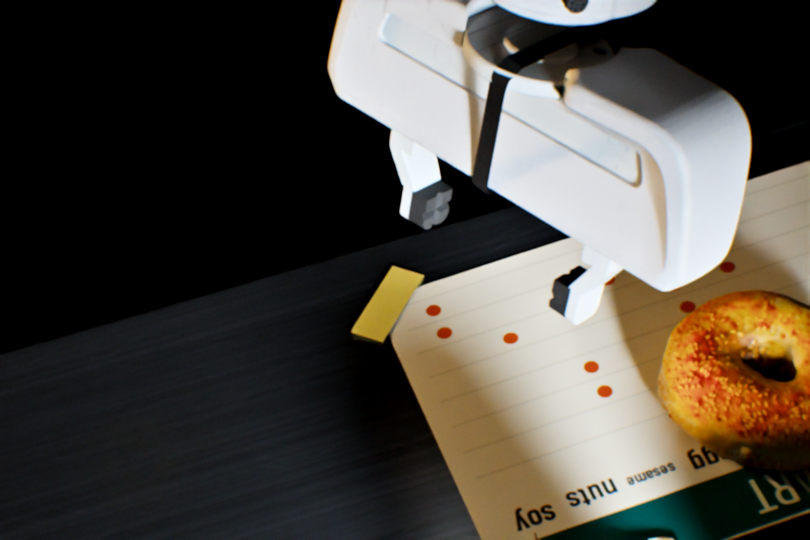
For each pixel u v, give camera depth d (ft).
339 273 3.222
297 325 3.152
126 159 7.875
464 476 2.905
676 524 2.808
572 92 2.441
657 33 6.957
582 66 2.540
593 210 2.534
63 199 7.751
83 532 2.911
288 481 2.937
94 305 7.335
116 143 7.947
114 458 3.001
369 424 2.996
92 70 8.281
